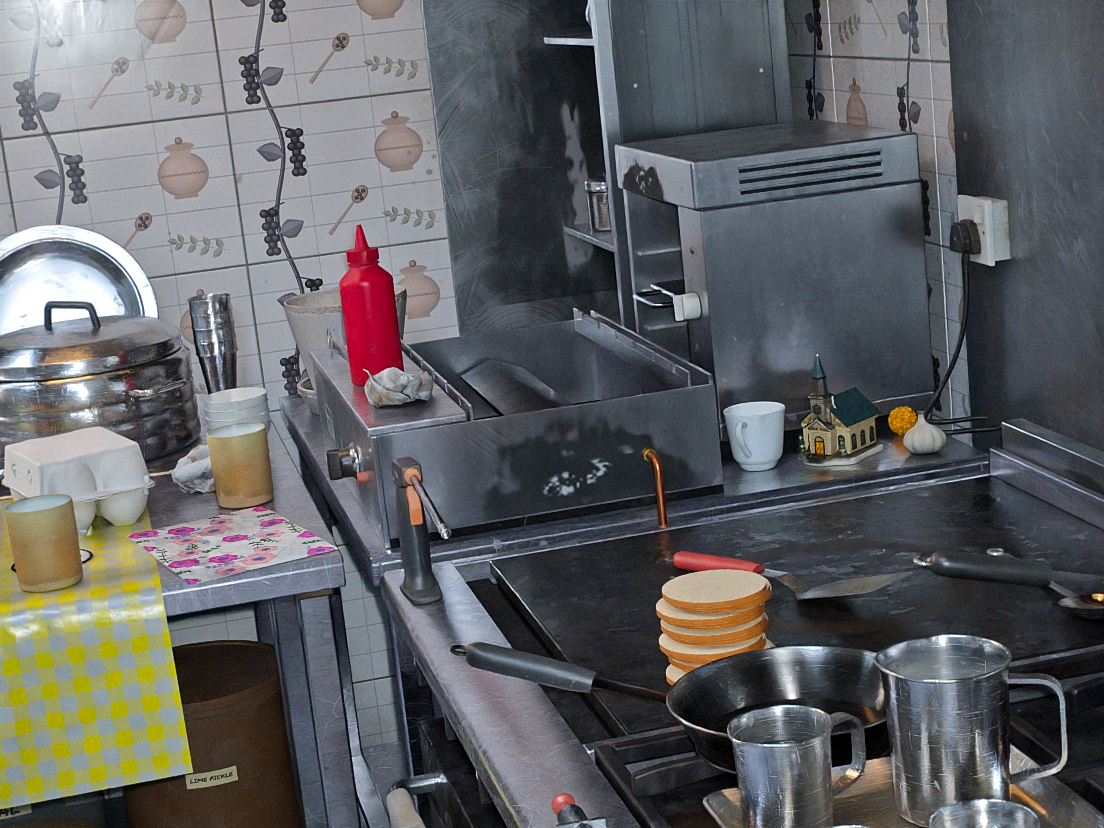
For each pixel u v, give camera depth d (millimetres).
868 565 2249
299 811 3109
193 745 3068
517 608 2339
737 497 2591
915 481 2647
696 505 2579
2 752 2329
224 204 3494
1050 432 2465
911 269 2820
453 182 3540
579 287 3632
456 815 2236
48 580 2366
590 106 3572
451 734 2152
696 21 3190
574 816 1606
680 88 3205
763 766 1472
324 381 2944
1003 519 2368
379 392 2562
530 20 3517
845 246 2789
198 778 3079
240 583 2379
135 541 2551
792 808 1476
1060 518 2348
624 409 2557
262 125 3483
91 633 2330
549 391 2910
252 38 3451
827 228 2778
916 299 2830
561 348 3162
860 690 1766
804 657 1799
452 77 3504
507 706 1931
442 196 3583
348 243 3559
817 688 1789
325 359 2979
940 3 2791
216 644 3320
